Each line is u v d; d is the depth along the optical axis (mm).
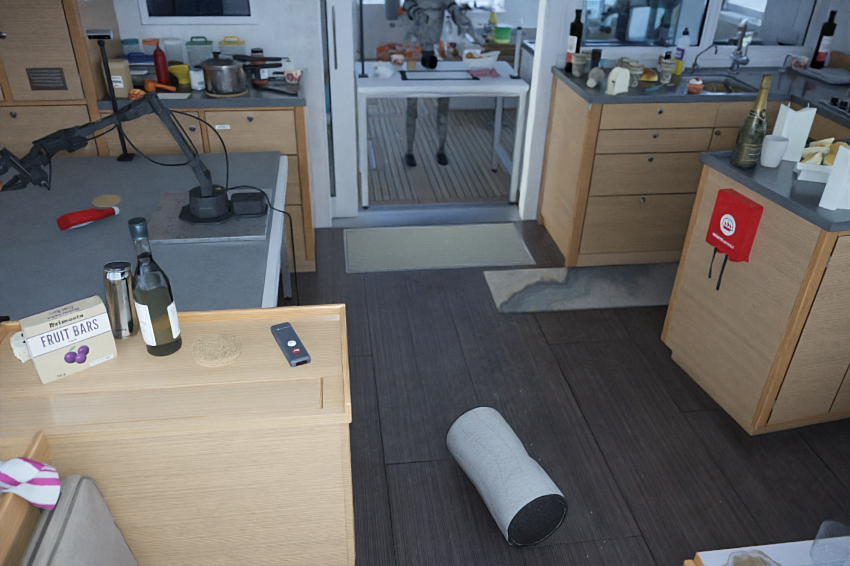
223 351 1401
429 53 4603
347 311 3245
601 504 2265
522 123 4085
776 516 2236
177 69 3297
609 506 2258
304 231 3407
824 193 2132
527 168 4005
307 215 3363
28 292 1924
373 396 2715
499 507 2056
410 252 3774
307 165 3228
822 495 2317
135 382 1337
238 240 2223
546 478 2091
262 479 1334
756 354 2416
